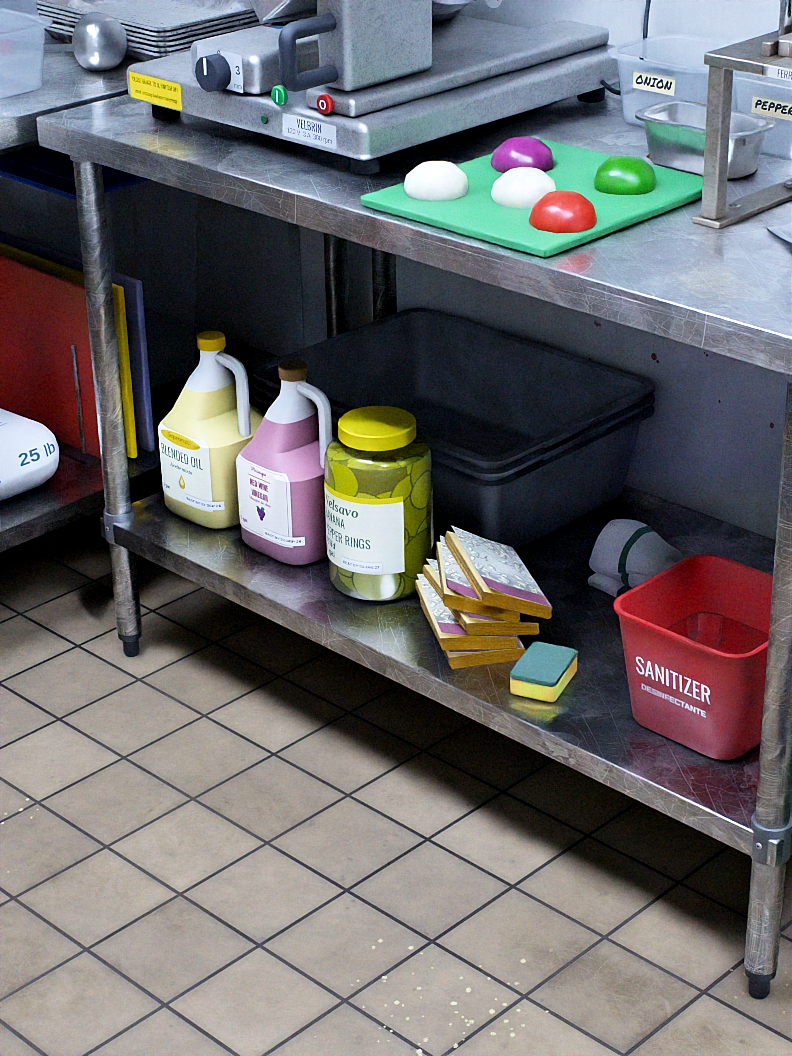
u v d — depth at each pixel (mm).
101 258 2947
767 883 2398
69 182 3376
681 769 2498
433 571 2815
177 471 3100
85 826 2841
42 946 2604
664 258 2282
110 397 3044
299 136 2612
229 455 3053
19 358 3401
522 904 2665
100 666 3234
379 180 2566
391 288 3425
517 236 2320
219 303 3888
